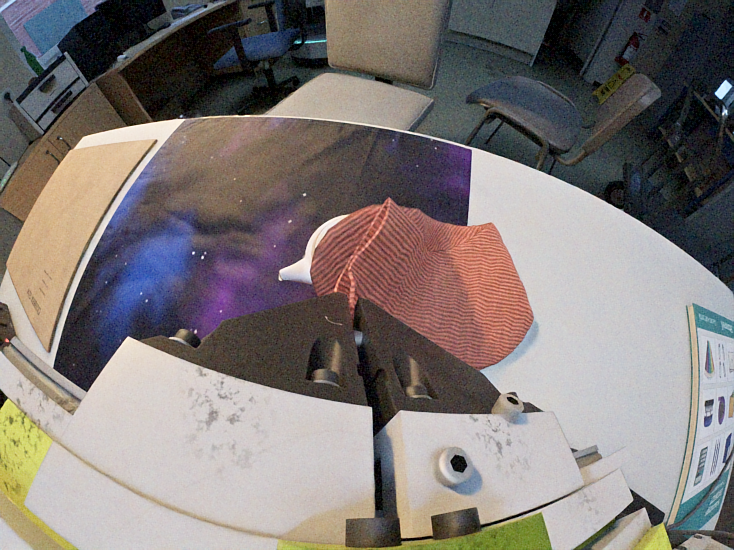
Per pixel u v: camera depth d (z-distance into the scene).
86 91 0.564
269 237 0.171
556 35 2.108
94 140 0.276
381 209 0.108
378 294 0.116
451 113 1.342
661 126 1.366
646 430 0.101
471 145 1.224
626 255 0.161
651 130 1.441
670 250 0.163
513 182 0.189
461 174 0.190
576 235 0.169
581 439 0.111
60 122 0.504
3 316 0.121
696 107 0.824
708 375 0.093
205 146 0.216
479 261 0.149
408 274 0.126
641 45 1.008
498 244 0.149
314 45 1.430
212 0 1.027
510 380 0.132
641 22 0.776
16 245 0.192
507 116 0.615
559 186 0.189
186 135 0.229
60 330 0.142
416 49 0.569
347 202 0.179
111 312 0.149
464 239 0.163
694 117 0.928
